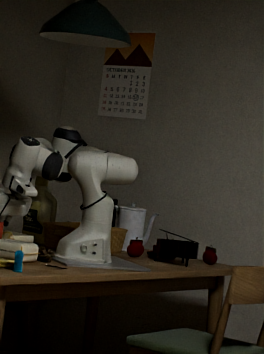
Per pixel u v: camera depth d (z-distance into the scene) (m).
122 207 3.920
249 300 3.260
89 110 4.674
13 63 4.495
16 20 4.479
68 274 2.962
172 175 4.333
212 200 4.188
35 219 3.772
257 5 4.104
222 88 4.192
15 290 2.868
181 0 4.364
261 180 4.038
